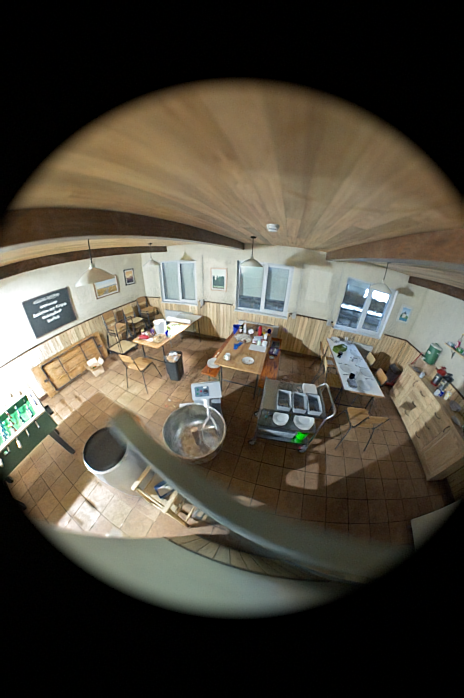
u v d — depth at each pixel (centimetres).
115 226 71.2
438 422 139.5
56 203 33.6
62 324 238.7
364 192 37.8
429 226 37.5
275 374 276.4
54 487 100.8
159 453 19.1
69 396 233.3
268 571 44.5
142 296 442.9
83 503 102.1
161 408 250.9
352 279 294.2
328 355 389.0
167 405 257.3
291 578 34.7
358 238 108.4
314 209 71.0
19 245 29.4
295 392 179.0
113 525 94.9
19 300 145.0
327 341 336.2
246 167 38.6
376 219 57.6
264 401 174.8
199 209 88.9
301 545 10.1
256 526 12.3
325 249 237.8
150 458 18.2
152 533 100.0
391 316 288.8
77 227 50.6
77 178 25.5
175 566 24.6
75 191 32.2
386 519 98.2
